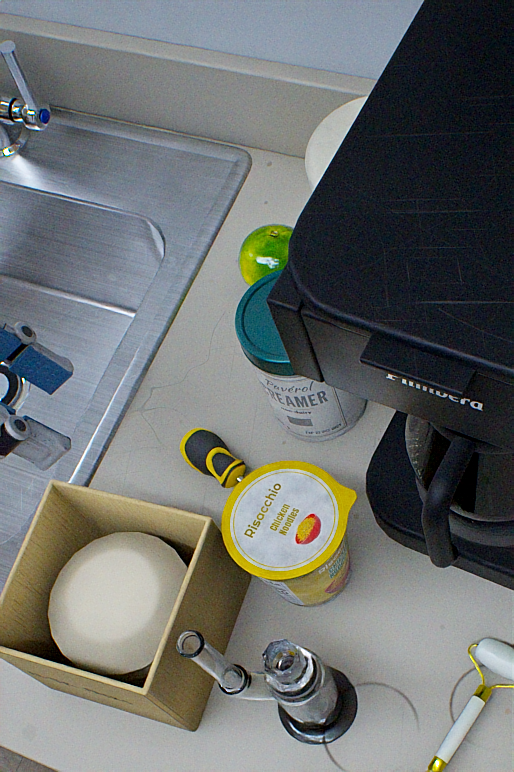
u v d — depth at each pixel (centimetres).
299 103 95.7
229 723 84.4
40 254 119.3
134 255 111.1
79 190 106.9
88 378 119.8
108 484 94.4
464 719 79.0
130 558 81.0
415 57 61.5
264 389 87.2
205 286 99.9
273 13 89.6
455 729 78.9
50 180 108.2
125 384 97.3
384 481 84.6
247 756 83.1
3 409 64.1
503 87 59.5
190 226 102.5
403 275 56.5
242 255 94.1
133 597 79.7
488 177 57.6
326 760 81.8
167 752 84.6
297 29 90.1
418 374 54.9
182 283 100.1
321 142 84.7
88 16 99.5
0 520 115.6
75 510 85.4
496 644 80.2
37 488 116.0
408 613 84.6
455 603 84.1
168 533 83.7
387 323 55.6
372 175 59.2
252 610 87.4
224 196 102.7
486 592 83.9
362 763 81.1
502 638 82.3
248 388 95.0
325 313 57.0
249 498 79.1
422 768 80.1
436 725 81.0
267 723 83.7
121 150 107.7
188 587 76.3
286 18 89.5
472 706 79.3
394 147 59.6
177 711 79.8
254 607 87.4
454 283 55.6
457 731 78.8
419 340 55.0
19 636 81.9
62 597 81.4
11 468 117.6
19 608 81.0
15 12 103.4
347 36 88.5
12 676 89.7
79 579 81.2
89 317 122.8
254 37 93.1
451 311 55.1
